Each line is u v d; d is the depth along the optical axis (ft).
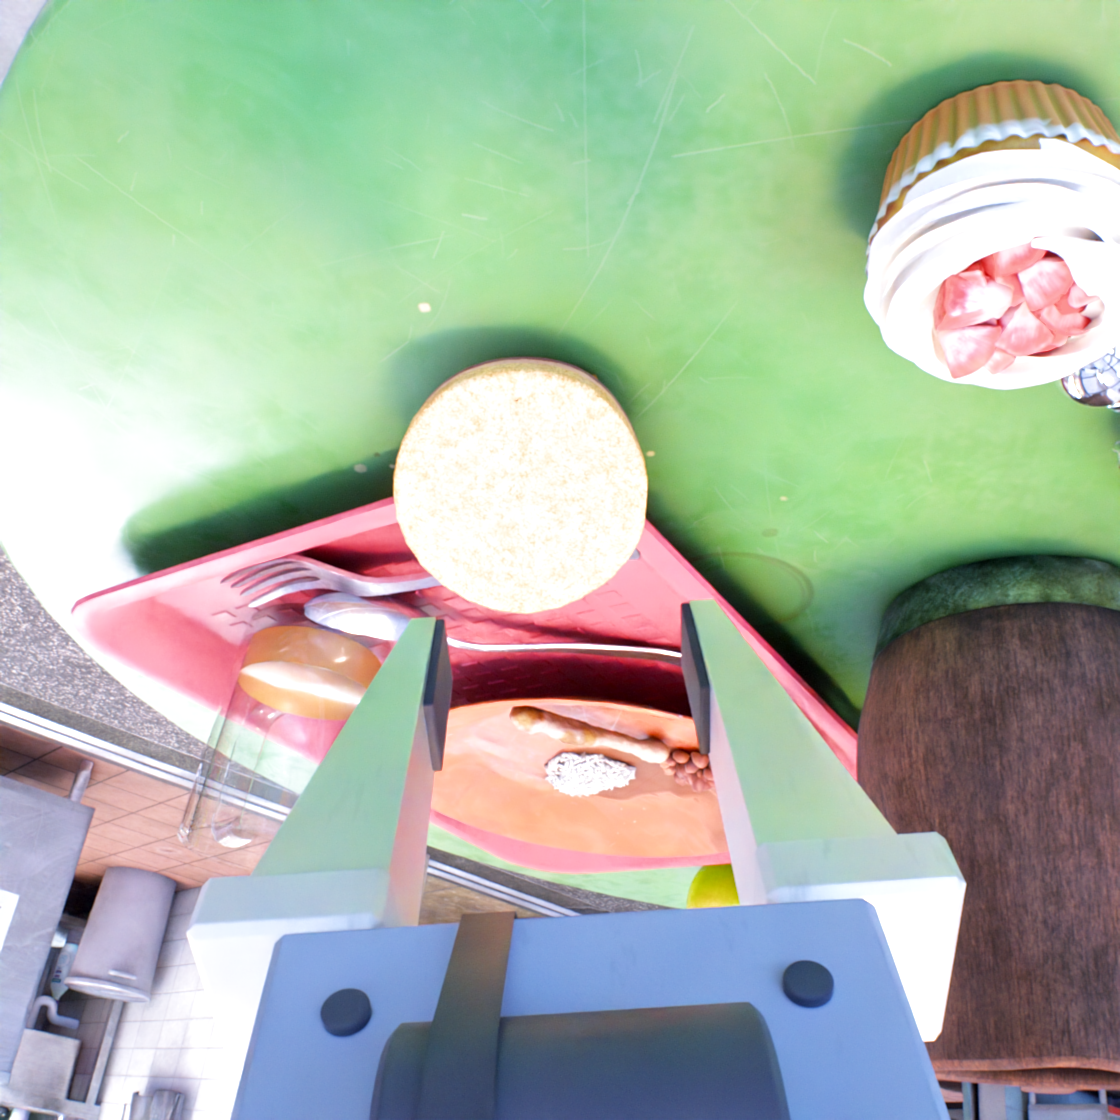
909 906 0.505
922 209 0.796
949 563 1.385
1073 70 0.807
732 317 1.065
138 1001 13.702
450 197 0.981
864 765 1.367
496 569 1.151
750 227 0.970
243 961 0.514
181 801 11.060
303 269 1.078
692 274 1.024
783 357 1.104
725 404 1.174
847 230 0.961
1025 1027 1.064
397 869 0.573
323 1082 0.411
